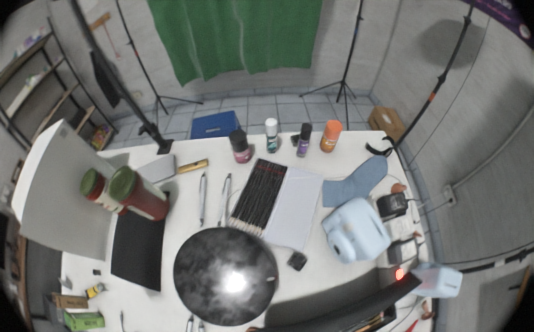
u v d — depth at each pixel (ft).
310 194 1.183
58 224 0.471
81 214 0.726
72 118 3.164
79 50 2.588
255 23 2.826
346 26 3.560
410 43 2.830
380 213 0.907
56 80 2.228
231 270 0.811
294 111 5.252
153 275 0.842
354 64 4.655
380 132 1.513
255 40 3.188
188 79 4.106
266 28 3.026
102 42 2.861
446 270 0.410
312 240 1.007
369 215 0.752
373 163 1.294
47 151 0.452
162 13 2.311
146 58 3.967
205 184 1.272
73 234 0.590
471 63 1.159
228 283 0.765
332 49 4.280
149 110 5.844
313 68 4.917
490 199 1.046
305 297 0.792
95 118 4.761
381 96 4.965
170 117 5.465
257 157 1.352
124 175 0.774
